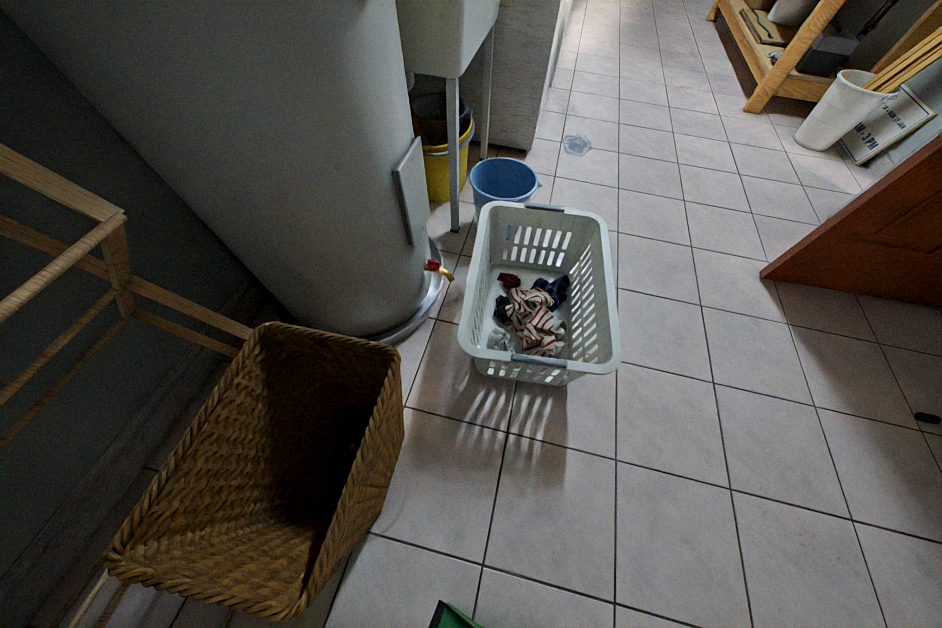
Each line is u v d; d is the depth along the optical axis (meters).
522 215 0.987
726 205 1.434
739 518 0.788
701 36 2.550
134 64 0.350
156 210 0.698
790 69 1.704
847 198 1.507
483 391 0.926
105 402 0.686
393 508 0.763
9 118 0.481
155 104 0.386
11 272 0.517
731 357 1.026
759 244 1.310
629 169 1.543
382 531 0.738
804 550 0.760
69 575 0.671
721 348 1.041
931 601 0.721
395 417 0.583
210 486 0.448
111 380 0.687
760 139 1.753
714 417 0.919
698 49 2.406
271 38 0.364
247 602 0.326
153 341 0.753
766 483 0.833
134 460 0.758
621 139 1.681
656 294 1.146
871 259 1.040
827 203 1.479
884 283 1.113
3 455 0.555
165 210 0.715
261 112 0.412
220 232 0.608
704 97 1.987
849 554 0.760
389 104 0.535
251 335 0.483
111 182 0.613
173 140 0.427
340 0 0.388
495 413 0.894
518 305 0.995
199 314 0.532
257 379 0.505
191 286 0.812
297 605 0.327
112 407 0.701
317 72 0.413
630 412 0.915
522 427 0.878
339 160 0.512
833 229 0.973
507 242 1.081
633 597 0.699
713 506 0.799
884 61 1.600
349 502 0.384
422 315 0.992
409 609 0.670
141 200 0.667
